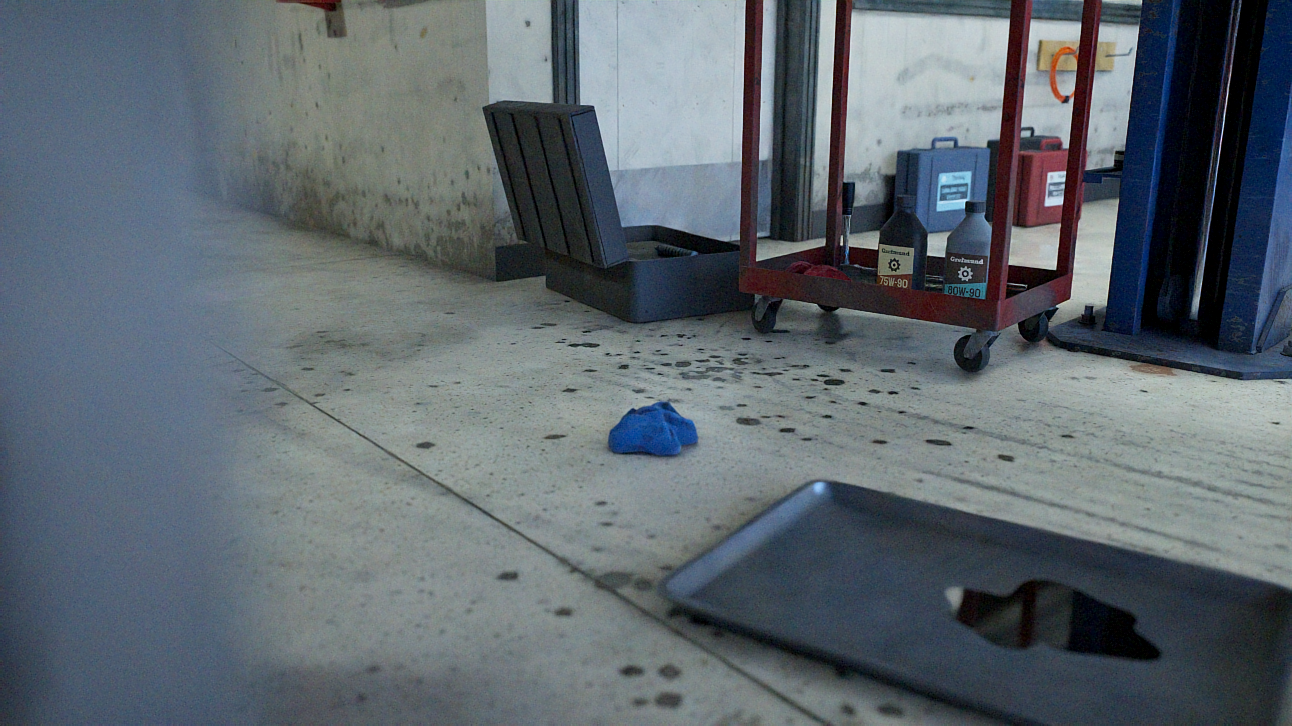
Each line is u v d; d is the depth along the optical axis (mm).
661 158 3419
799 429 1781
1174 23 2182
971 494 1507
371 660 1082
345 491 1517
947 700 1008
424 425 1800
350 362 2189
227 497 105
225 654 115
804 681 1045
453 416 1847
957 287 2133
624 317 2546
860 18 3713
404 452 1672
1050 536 1311
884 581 1242
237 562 110
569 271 2785
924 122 4044
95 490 95
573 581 1250
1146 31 2208
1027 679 1042
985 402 1926
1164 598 1202
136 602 104
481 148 2967
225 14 83
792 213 3708
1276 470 1599
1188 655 1085
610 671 1063
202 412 99
